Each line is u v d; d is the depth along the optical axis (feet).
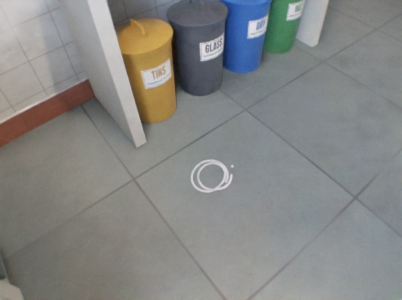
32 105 3.900
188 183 3.421
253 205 3.198
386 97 4.174
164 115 4.005
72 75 4.058
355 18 5.702
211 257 2.864
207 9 3.520
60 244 3.012
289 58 4.868
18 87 3.648
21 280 2.773
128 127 3.510
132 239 3.021
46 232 3.104
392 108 4.024
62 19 3.482
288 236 2.952
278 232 2.986
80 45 3.428
